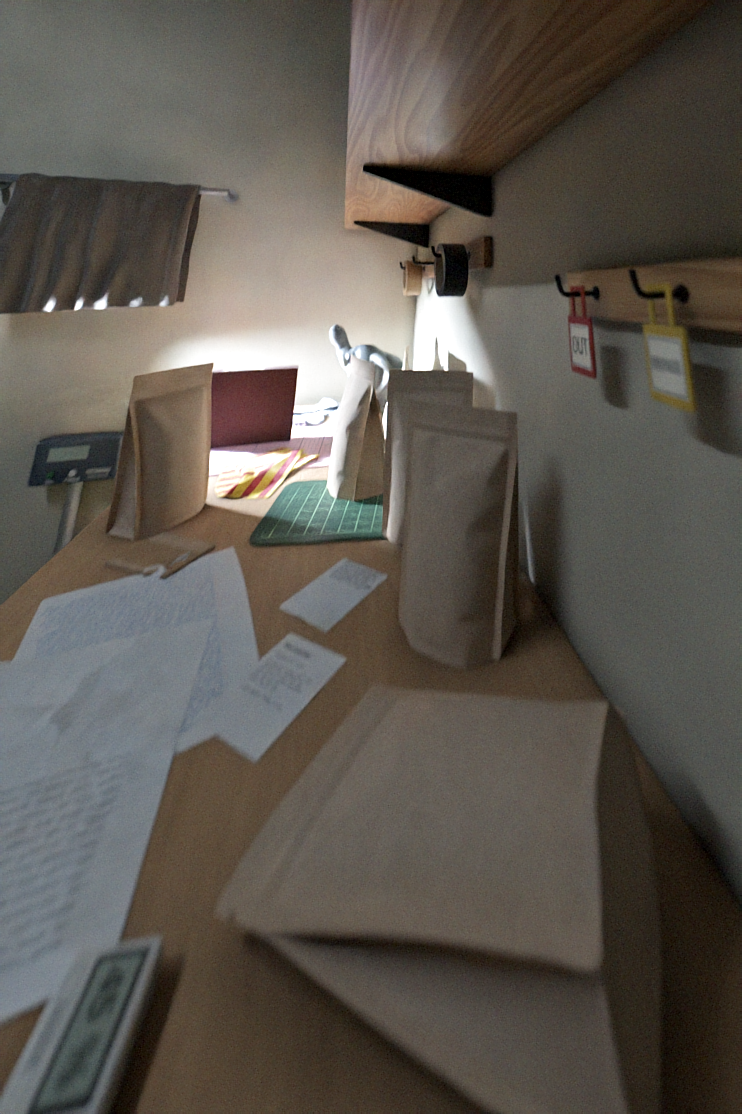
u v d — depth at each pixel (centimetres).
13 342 123.4
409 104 51.9
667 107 38.1
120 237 130.6
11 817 29.8
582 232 50.1
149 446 67.2
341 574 55.7
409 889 22.2
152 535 64.2
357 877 23.3
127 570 56.1
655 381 31.6
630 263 41.2
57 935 24.4
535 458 56.9
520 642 45.1
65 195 127.7
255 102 160.3
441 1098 19.6
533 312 61.1
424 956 21.6
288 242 151.8
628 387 40.0
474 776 24.6
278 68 166.1
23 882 26.6
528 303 63.0
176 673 41.1
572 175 53.5
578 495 46.5
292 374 107.6
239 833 29.1
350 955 22.2
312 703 38.3
